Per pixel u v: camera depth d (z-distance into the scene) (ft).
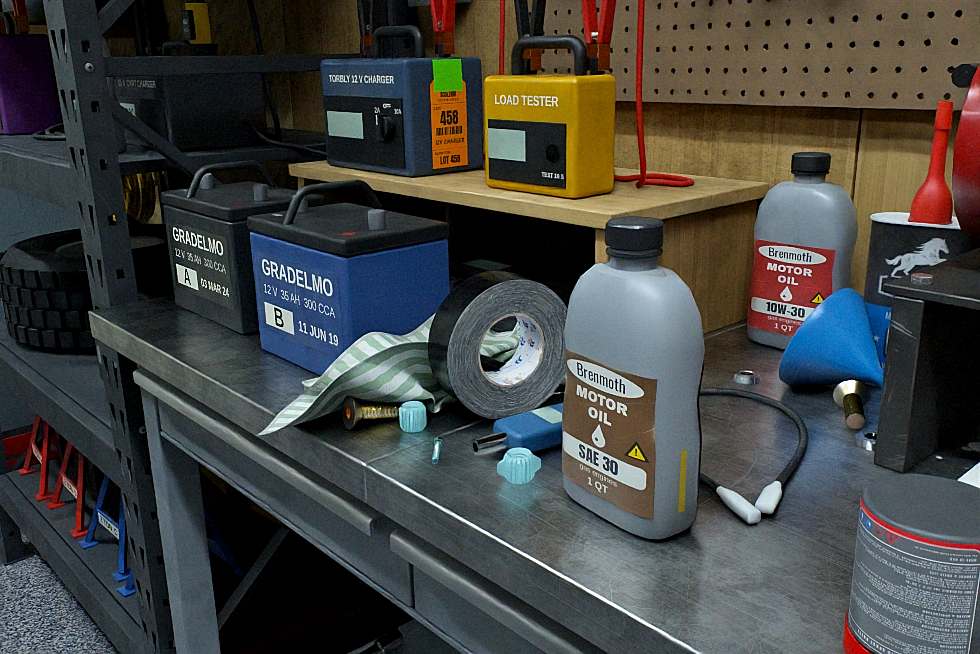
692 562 1.962
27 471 7.237
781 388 2.940
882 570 1.534
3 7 7.543
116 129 4.634
